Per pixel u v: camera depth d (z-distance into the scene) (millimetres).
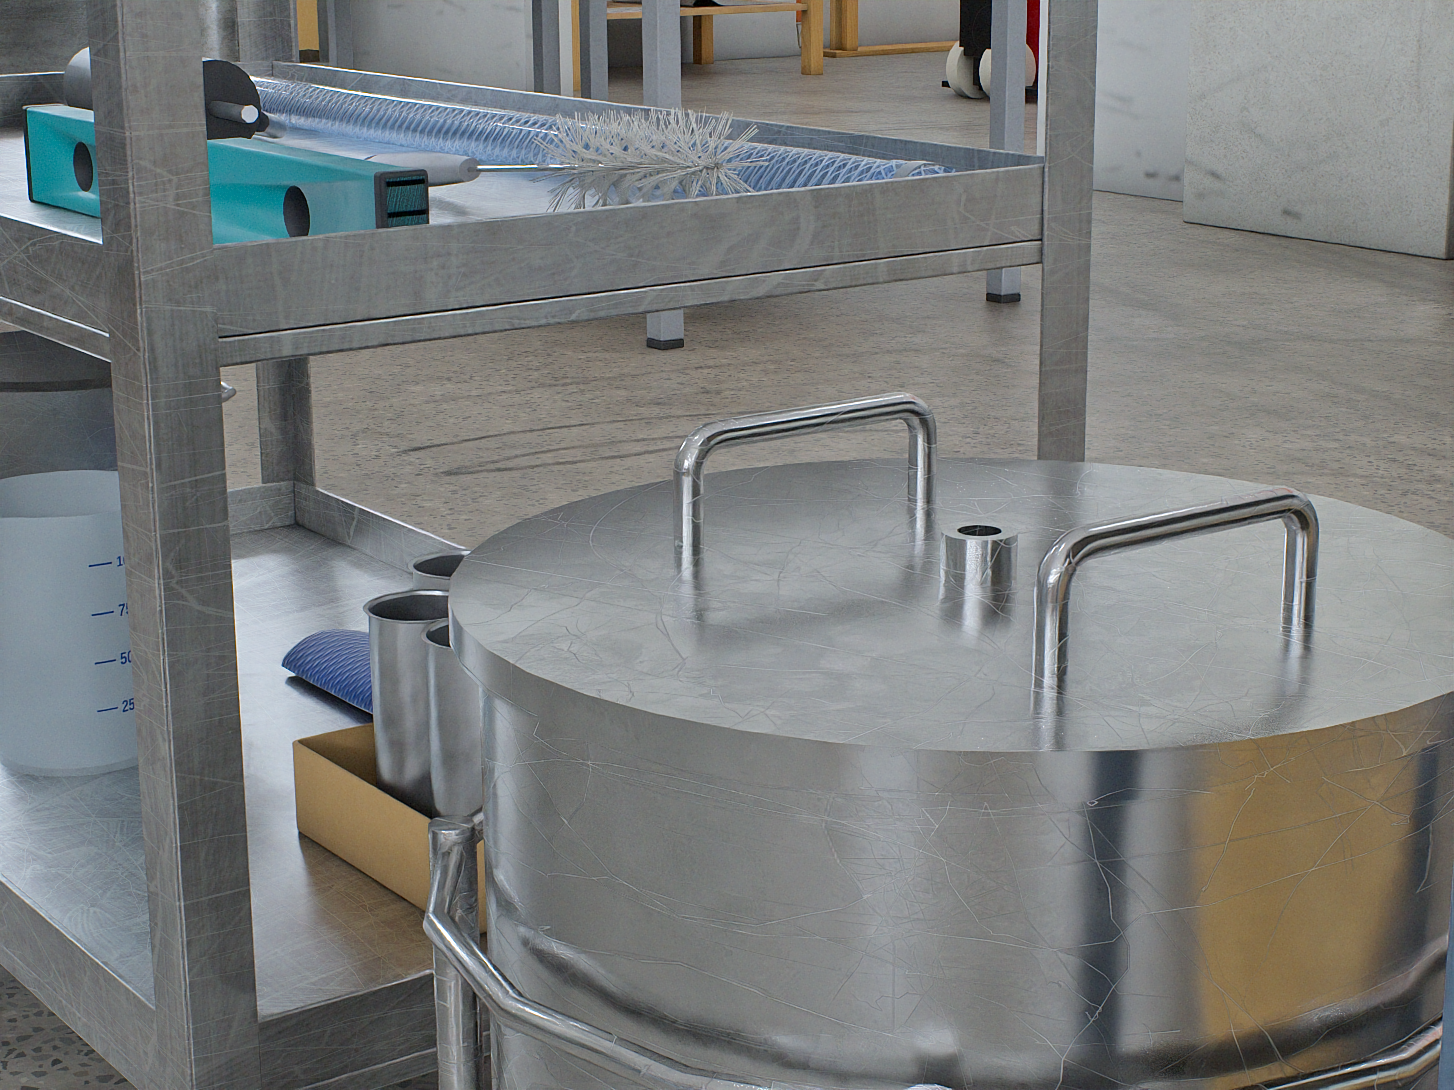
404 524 1834
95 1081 1399
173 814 1001
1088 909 663
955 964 668
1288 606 759
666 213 1081
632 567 814
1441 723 687
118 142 939
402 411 3115
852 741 651
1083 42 1196
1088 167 1214
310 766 1320
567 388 3245
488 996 736
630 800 698
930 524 864
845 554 827
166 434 964
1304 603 757
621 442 2939
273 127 1624
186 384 965
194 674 992
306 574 1837
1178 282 4026
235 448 2923
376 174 1058
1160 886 664
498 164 1531
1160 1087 680
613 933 713
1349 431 2967
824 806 665
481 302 1037
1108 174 5123
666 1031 707
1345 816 683
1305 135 4424
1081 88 1201
